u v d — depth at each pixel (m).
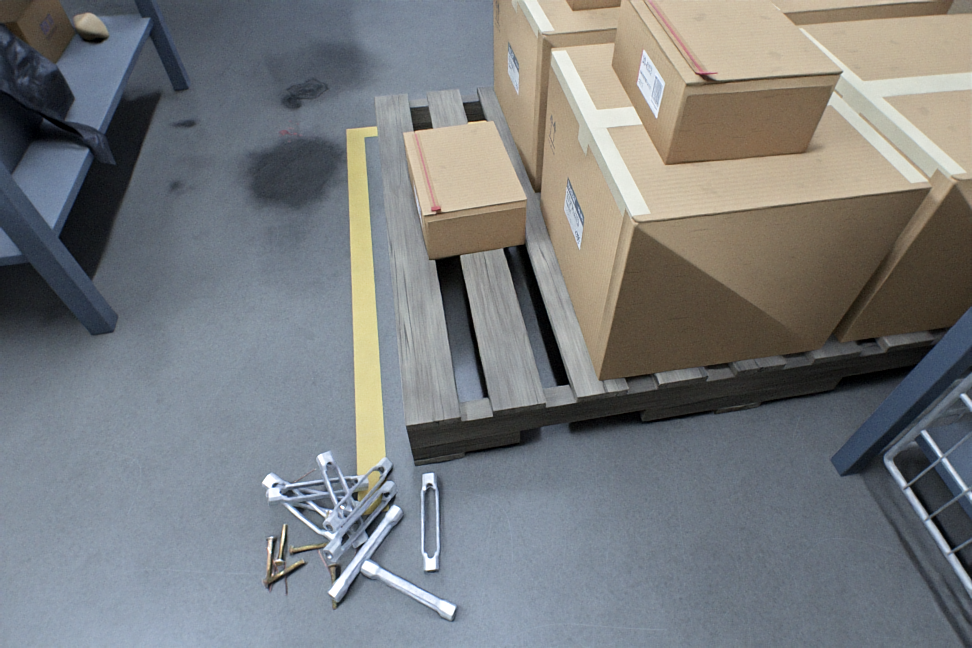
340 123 1.726
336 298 1.271
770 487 0.987
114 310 1.251
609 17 1.067
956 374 0.771
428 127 1.605
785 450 1.031
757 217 0.728
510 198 1.089
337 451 1.033
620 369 0.941
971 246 0.862
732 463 1.015
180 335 1.206
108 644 0.838
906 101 0.874
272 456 1.027
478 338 1.018
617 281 0.791
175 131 1.698
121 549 0.925
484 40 2.074
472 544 0.926
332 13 2.220
